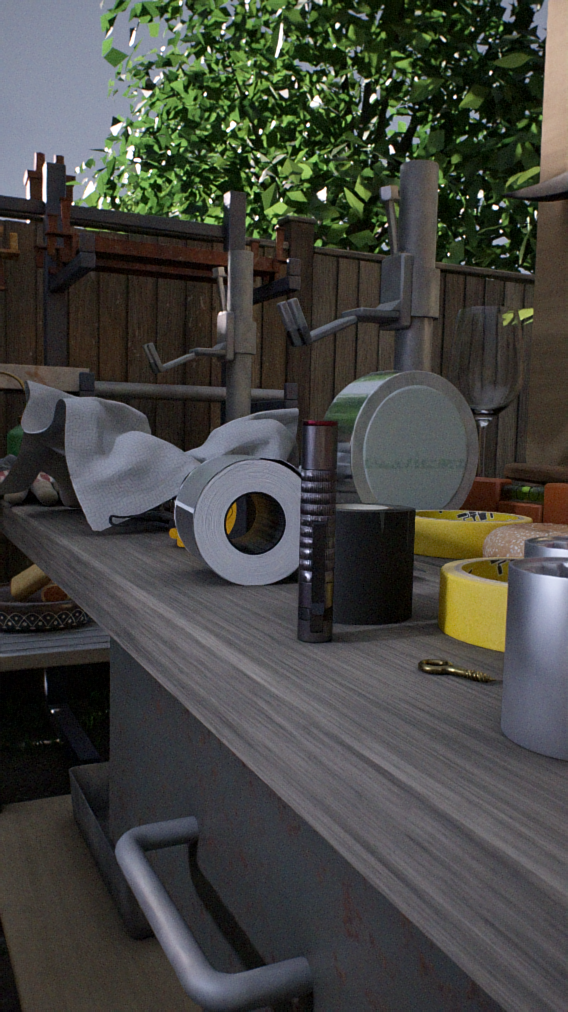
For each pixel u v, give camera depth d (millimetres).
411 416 686
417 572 501
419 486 697
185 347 3012
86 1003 1067
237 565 441
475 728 234
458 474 717
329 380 3273
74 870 1388
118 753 541
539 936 161
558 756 212
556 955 157
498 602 318
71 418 635
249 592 425
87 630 1894
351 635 339
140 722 491
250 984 285
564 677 210
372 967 256
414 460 692
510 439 3679
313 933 292
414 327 1058
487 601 321
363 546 354
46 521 727
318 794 244
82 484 632
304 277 3178
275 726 271
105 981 1110
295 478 446
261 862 332
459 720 240
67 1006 1061
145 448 661
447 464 710
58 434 709
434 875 192
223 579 461
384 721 238
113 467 642
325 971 284
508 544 498
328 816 239
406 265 1039
